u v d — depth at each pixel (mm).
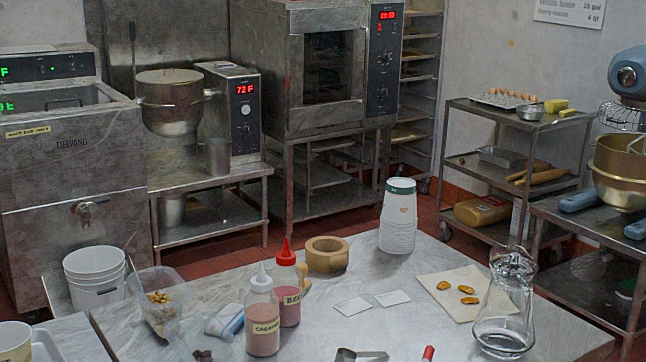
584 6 3286
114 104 2799
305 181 3945
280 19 3297
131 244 3008
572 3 3340
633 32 3109
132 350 1298
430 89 4357
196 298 1487
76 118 2687
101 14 3355
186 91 3293
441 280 1589
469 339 1360
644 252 2546
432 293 1529
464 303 1485
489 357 1304
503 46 3777
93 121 2730
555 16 3438
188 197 3931
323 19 3334
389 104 3774
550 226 3643
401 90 4541
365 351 1285
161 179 3335
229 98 3394
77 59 3167
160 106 3288
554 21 3448
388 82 3717
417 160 4603
